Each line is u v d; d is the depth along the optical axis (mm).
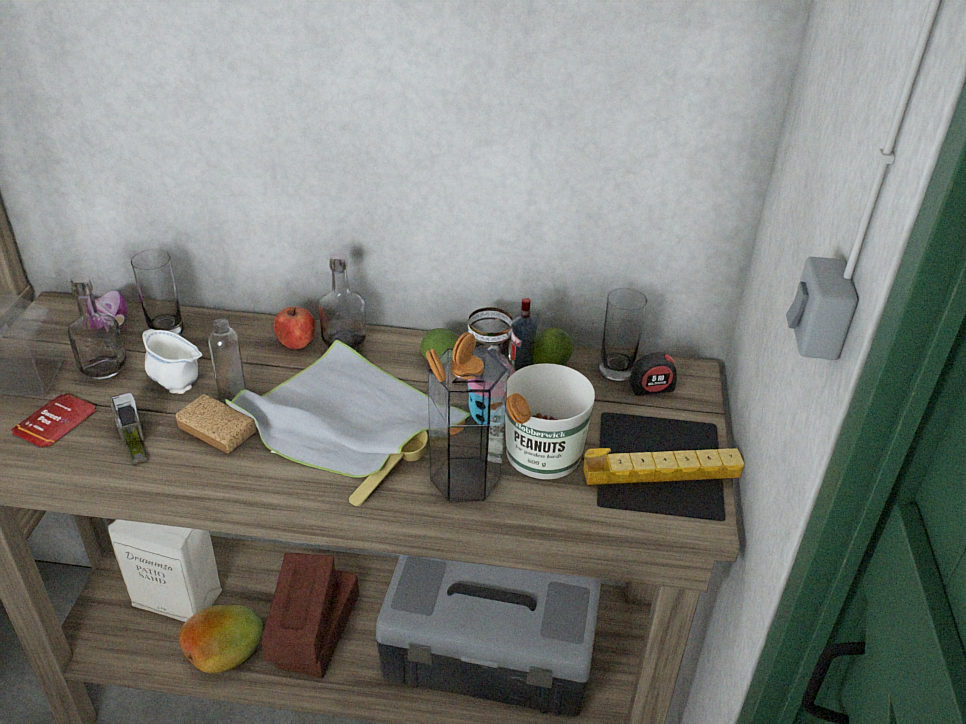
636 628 1930
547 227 1549
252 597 1964
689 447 1467
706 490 1394
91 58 1473
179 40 1436
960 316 802
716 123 1404
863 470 938
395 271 1642
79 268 1731
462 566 1817
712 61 1349
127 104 1514
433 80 1421
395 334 1684
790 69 1341
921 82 820
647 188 1483
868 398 888
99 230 1673
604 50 1360
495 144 1472
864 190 952
